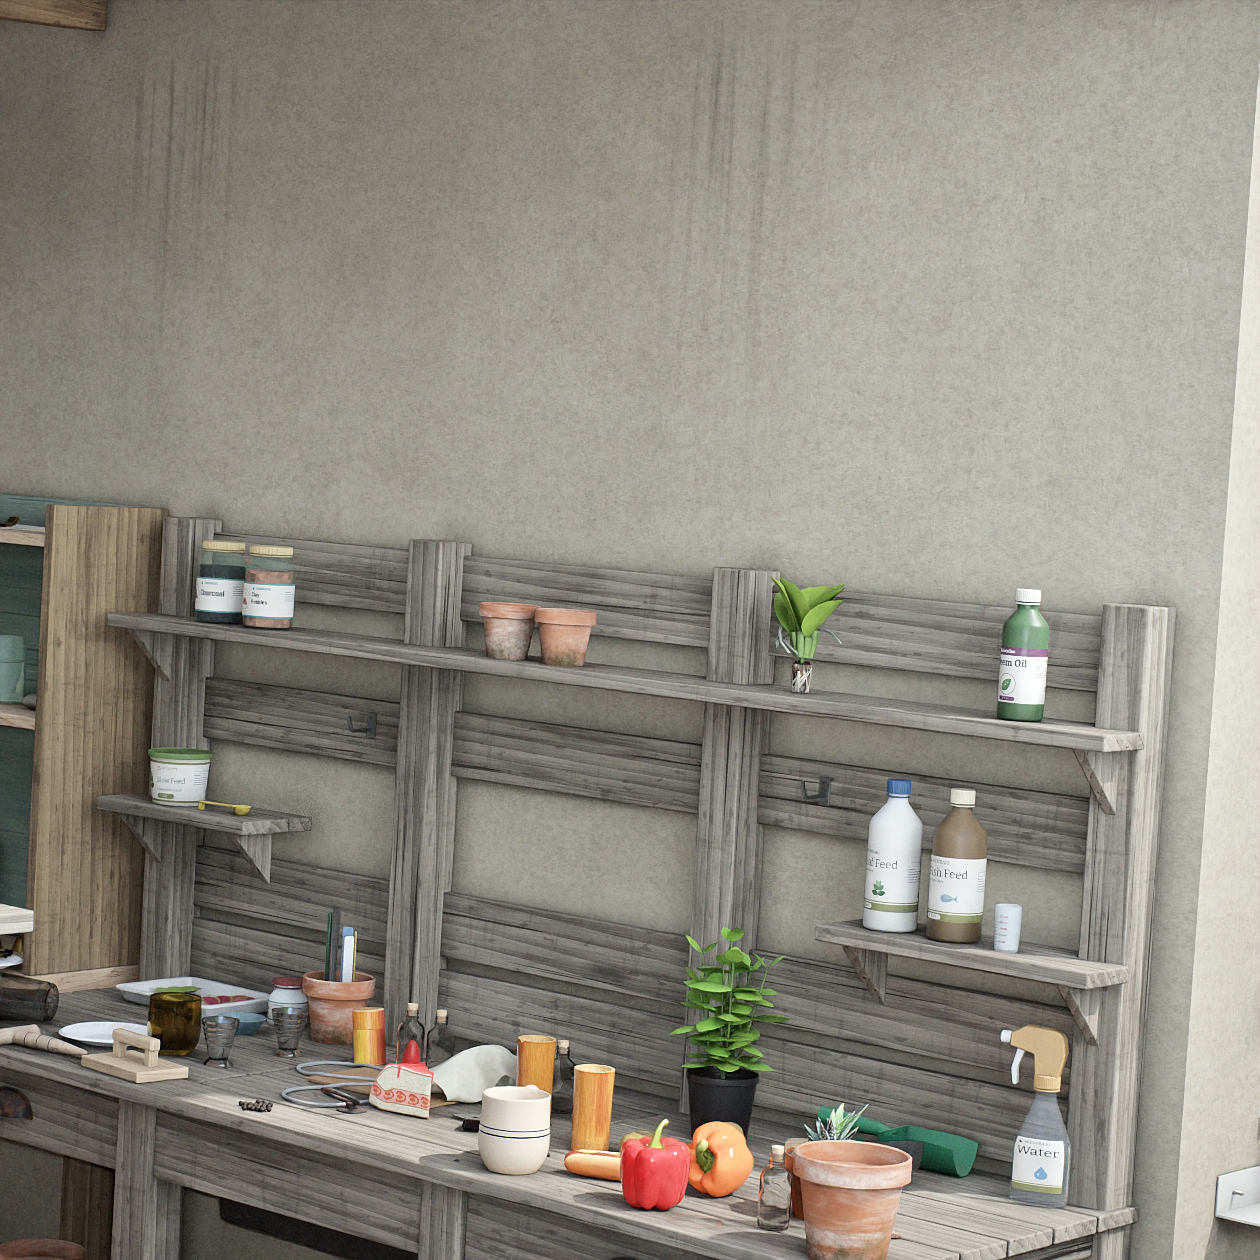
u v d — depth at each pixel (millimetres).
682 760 4689
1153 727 4160
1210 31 4149
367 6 5129
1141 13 4215
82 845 5351
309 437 5217
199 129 5383
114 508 5342
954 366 4406
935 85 4425
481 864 4976
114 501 5525
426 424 5049
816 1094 4535
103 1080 4609
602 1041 4790
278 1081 4670
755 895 4612
